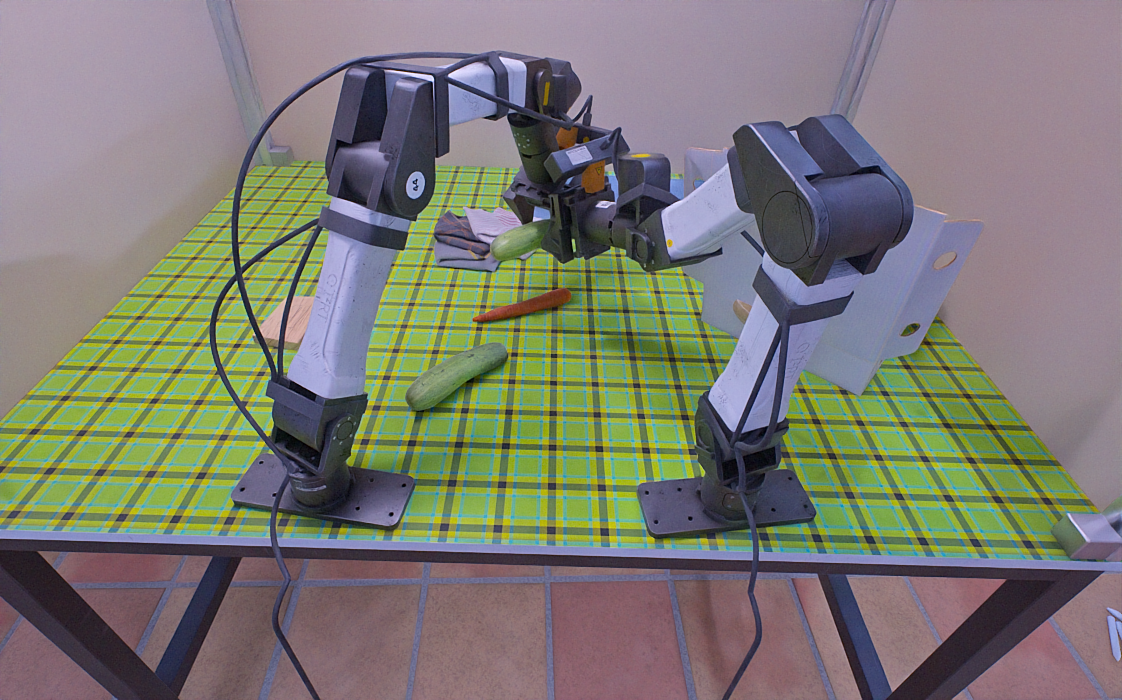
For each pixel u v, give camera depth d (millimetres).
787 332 471
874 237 433
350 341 601
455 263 1067
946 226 599
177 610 1376
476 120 1361
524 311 959
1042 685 1306
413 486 694
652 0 1202
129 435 749
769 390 550
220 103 1241
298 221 1194
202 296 985
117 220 957
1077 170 747
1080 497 718
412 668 1296
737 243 803
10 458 715
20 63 774
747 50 1258
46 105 816
